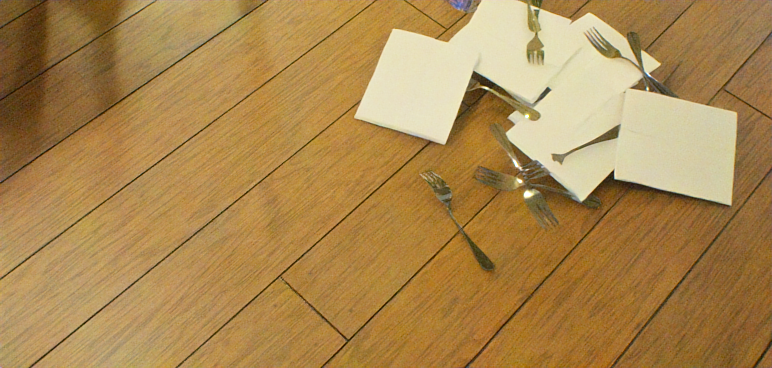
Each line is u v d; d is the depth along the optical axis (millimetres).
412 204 1115
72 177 1129
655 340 1011
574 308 1032
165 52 1262
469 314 1025
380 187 1130
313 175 1139
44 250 1065
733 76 1257
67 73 1234
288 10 1318
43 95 1209
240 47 1271
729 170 1134
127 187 1122
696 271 1066
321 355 991
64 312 1017
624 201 1124
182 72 1240
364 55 1267
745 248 1086
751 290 1052
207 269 1053
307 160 1153
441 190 1110
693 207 1121
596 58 1235
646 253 1079
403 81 1210
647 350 1003
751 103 1226
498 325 1017
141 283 1041
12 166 1137
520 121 1161
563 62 1215
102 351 989
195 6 1318
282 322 1014
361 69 1251
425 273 1056
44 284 1038
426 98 1193
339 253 1070
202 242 1075
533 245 1082
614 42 1255
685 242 1090
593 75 1189
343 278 1049
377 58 1264
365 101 1202
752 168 1160
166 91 1218
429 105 1187
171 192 1118
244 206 1108
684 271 1065
